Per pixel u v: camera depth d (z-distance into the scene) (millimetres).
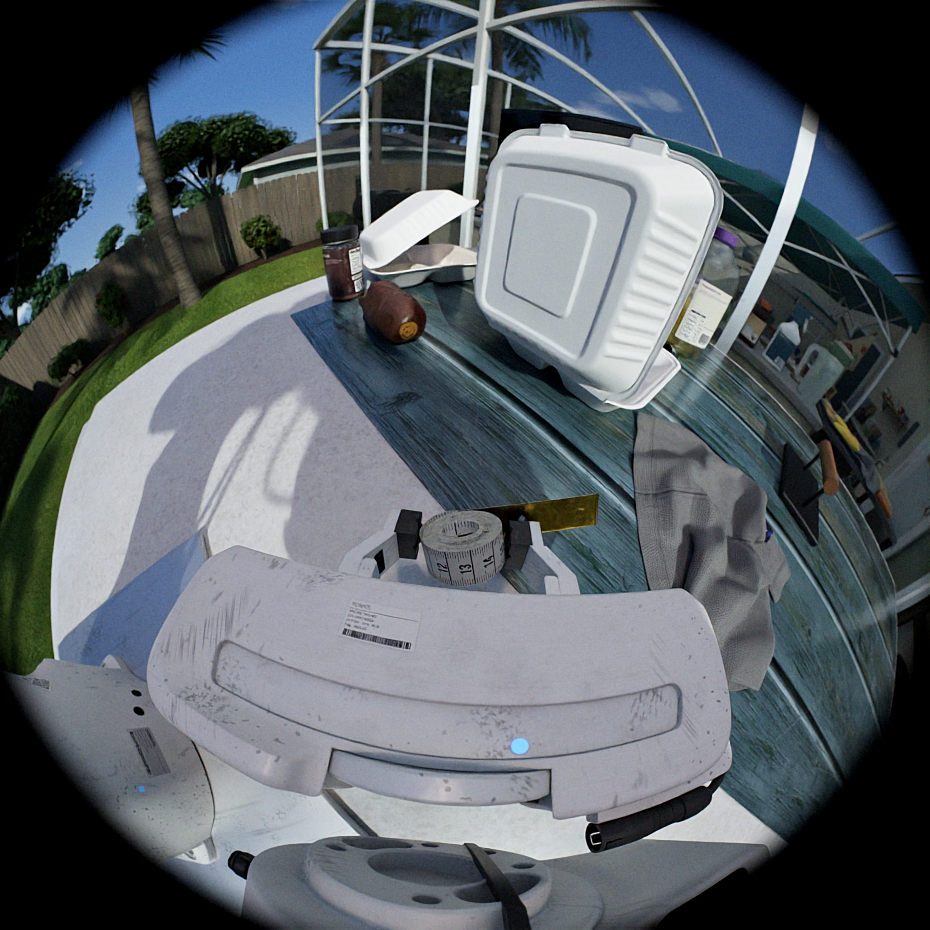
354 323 369
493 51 1587
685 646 65
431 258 561
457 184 5152
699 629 69
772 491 241
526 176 131
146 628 113
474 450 244
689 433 267
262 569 84
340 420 260
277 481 216
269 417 258
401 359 316
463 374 304
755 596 143
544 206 137
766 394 410
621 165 84
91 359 2410
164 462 215
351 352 323
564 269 158
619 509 217
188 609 60
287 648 63
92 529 148
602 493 226
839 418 464
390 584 89
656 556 190
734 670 119
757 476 254
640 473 236
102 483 184
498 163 134
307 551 185
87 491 171
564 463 242
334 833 63
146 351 2158
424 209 343
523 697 59
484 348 339
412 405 271
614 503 221
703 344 369
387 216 400
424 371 304
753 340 638
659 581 178
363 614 77
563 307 177
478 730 53
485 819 84
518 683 63
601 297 152
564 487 227
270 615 71
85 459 198
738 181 761
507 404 280
